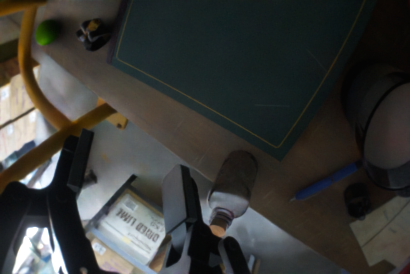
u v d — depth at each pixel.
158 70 0.219
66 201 0.077
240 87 0.198
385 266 0.248
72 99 1.426
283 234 1.301
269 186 0.263
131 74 0.232
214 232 0.182
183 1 0.178
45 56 1.350
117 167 1.556
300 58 0.167
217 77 0.202
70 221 0.072
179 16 0.186
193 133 0.268
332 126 0.203
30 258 3.604
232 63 0.191
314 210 0.255
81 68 0.285
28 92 0.957
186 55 0.202
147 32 0.204
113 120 1.315
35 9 0.761
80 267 0.059
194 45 0.195
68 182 0.084
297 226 0.276
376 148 0.133
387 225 0.214
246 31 0.173
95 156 1.601
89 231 1.103
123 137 1.397
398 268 0.229
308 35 0.155
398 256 0.221
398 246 0.217
